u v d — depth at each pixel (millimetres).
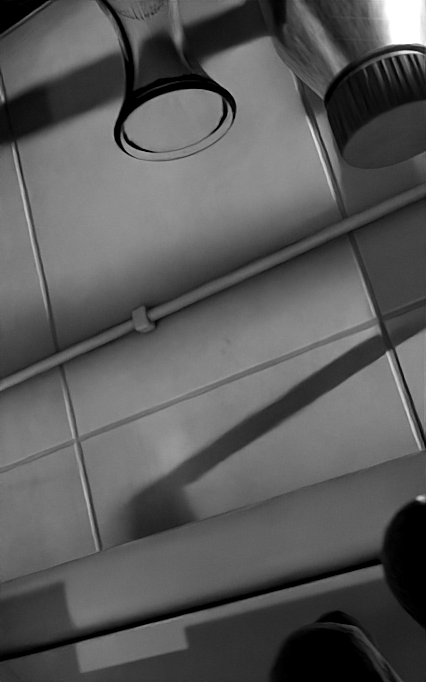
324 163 424
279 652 95
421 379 383
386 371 392
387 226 402
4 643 226
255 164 445
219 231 451
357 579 177
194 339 449
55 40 536
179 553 201
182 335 454
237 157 452
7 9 543
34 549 486
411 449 380
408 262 394
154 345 463
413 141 325
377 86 301
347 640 93
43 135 530
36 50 544
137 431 460
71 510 476
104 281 487
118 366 473
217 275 448
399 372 388
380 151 326
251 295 435
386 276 398
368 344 398
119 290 481
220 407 435
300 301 420
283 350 421
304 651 92
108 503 464
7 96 552
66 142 519
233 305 440
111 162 497
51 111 529
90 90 514
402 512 90
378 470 181
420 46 307
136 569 206
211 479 432
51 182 520
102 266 490
